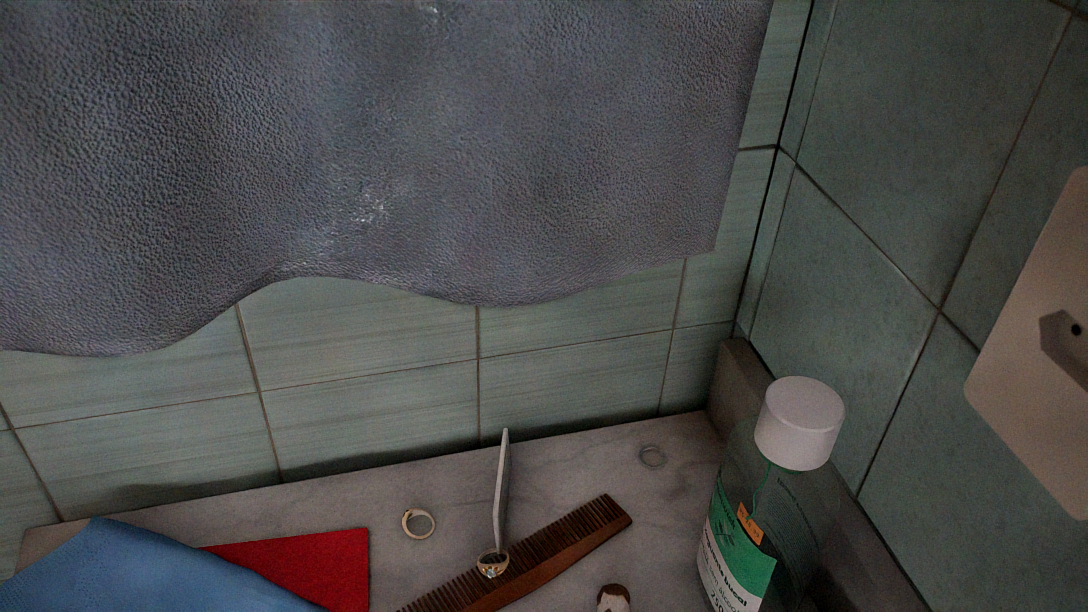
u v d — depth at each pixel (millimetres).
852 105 464
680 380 673
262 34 369
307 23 366
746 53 418
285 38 371
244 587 512
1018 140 356
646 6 373
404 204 418
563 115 384
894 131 433
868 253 469
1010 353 329
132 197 365
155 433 564
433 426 632
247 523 570
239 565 528
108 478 579
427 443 642
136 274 382
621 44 376
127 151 354
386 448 633
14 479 557
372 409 603
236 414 572
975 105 377
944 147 399
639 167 425
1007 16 353
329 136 401
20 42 311
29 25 309
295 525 570
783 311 571
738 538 465
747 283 616
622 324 615
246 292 443
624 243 457
